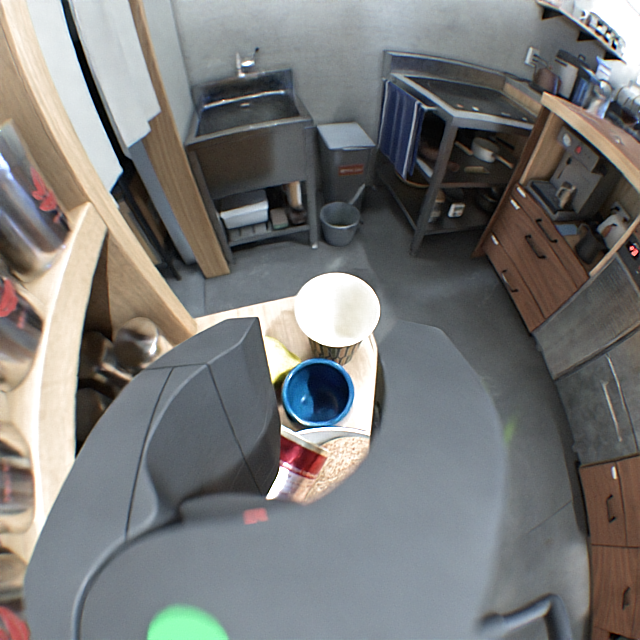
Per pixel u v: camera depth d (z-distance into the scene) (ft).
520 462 2.995
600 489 2.058
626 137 1.911
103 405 0.881
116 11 0.841
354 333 1.298
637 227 1.491
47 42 0.421
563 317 2.892
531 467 2.937
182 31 2.172
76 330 0.489
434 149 3.442
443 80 3.164
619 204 2.562
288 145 3.007
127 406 0.174
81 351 0.964
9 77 0.186
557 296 2.909
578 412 2.657
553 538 2.343
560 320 2.940
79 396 0.872
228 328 0.305
